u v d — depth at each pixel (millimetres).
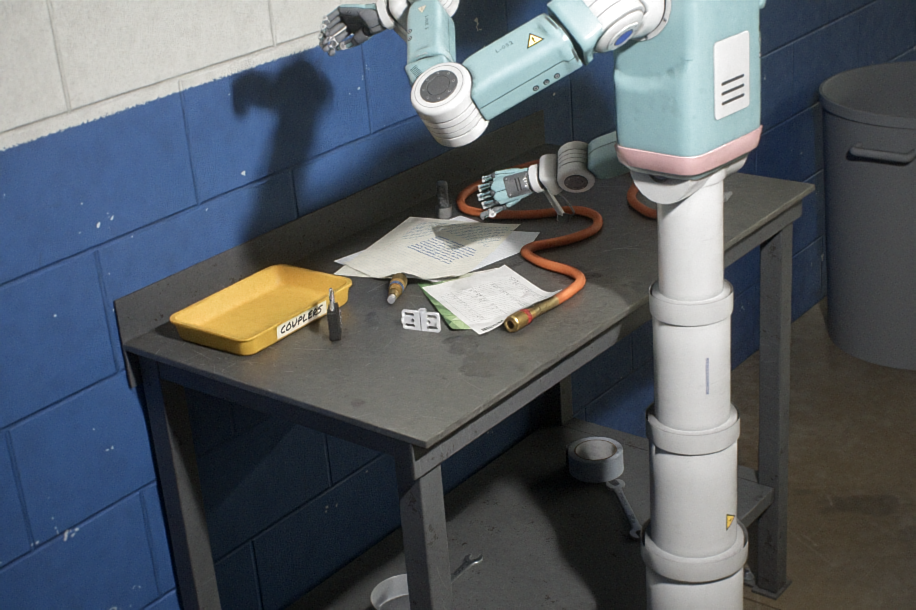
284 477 2526
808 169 3979
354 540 2715
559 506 2810
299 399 1953
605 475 2875
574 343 2053
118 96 2084
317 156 2434
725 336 2032
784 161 3850
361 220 2542
